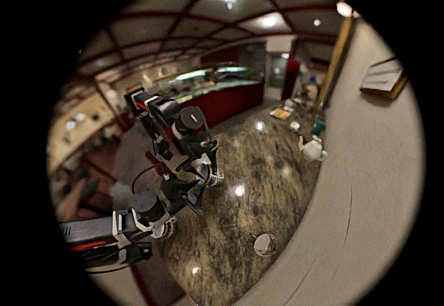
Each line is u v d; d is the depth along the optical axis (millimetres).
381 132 91
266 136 660
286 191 405
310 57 3125
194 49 3096
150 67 3256
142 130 2451
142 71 3083
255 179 455
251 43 2327
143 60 2067
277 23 1070
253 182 446
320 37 993
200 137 229
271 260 226
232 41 2560
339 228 116
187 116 193
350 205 125
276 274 158
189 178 466
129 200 1091
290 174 461
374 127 117
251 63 3048
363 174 125
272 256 235
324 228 162
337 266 59
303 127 755
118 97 2823
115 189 1185
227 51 3135
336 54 517
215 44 2907
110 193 1103
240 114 2748
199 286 160
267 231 303
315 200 316
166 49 2046
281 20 916
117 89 2540
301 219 313
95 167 885
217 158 545
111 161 1764
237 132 695
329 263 76
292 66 1977
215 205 381
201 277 185
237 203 385
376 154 99
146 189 152
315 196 338
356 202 112
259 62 2822
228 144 616
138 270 445
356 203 110
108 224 77
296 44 1630
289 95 2812
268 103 3460
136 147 2085
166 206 198
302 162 506
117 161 1748
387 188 53
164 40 1285
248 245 273
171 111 212
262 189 421
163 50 2014
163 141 451
